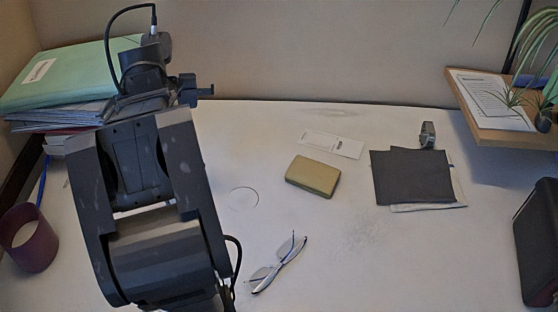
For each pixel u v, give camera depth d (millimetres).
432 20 778
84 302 563
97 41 800
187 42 846
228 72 907
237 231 678
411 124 891
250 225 688
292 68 893
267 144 836
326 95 947
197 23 810
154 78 464
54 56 760
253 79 920
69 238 651
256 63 886
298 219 698
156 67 473
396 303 580
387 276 616
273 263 634
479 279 603
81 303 561
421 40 818
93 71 686
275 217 701
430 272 618
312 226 687
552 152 834
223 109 922
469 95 762
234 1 771
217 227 225
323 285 606
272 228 684
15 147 773
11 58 715
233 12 790
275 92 946
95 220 207
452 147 837
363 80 909
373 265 631
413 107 938
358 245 659
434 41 816
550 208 544
